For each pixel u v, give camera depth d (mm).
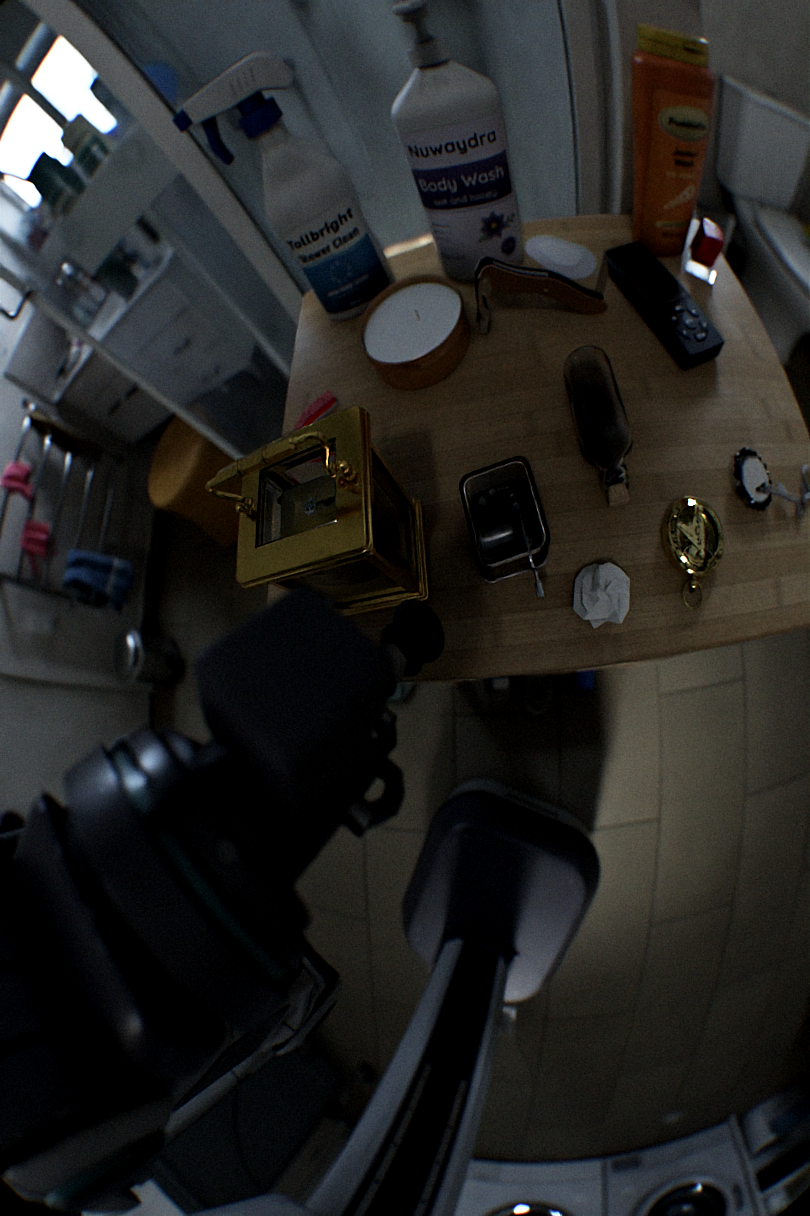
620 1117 486
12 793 704
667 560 214
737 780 701
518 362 277
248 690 64
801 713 642
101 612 1253
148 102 148
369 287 317
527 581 246
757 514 190
